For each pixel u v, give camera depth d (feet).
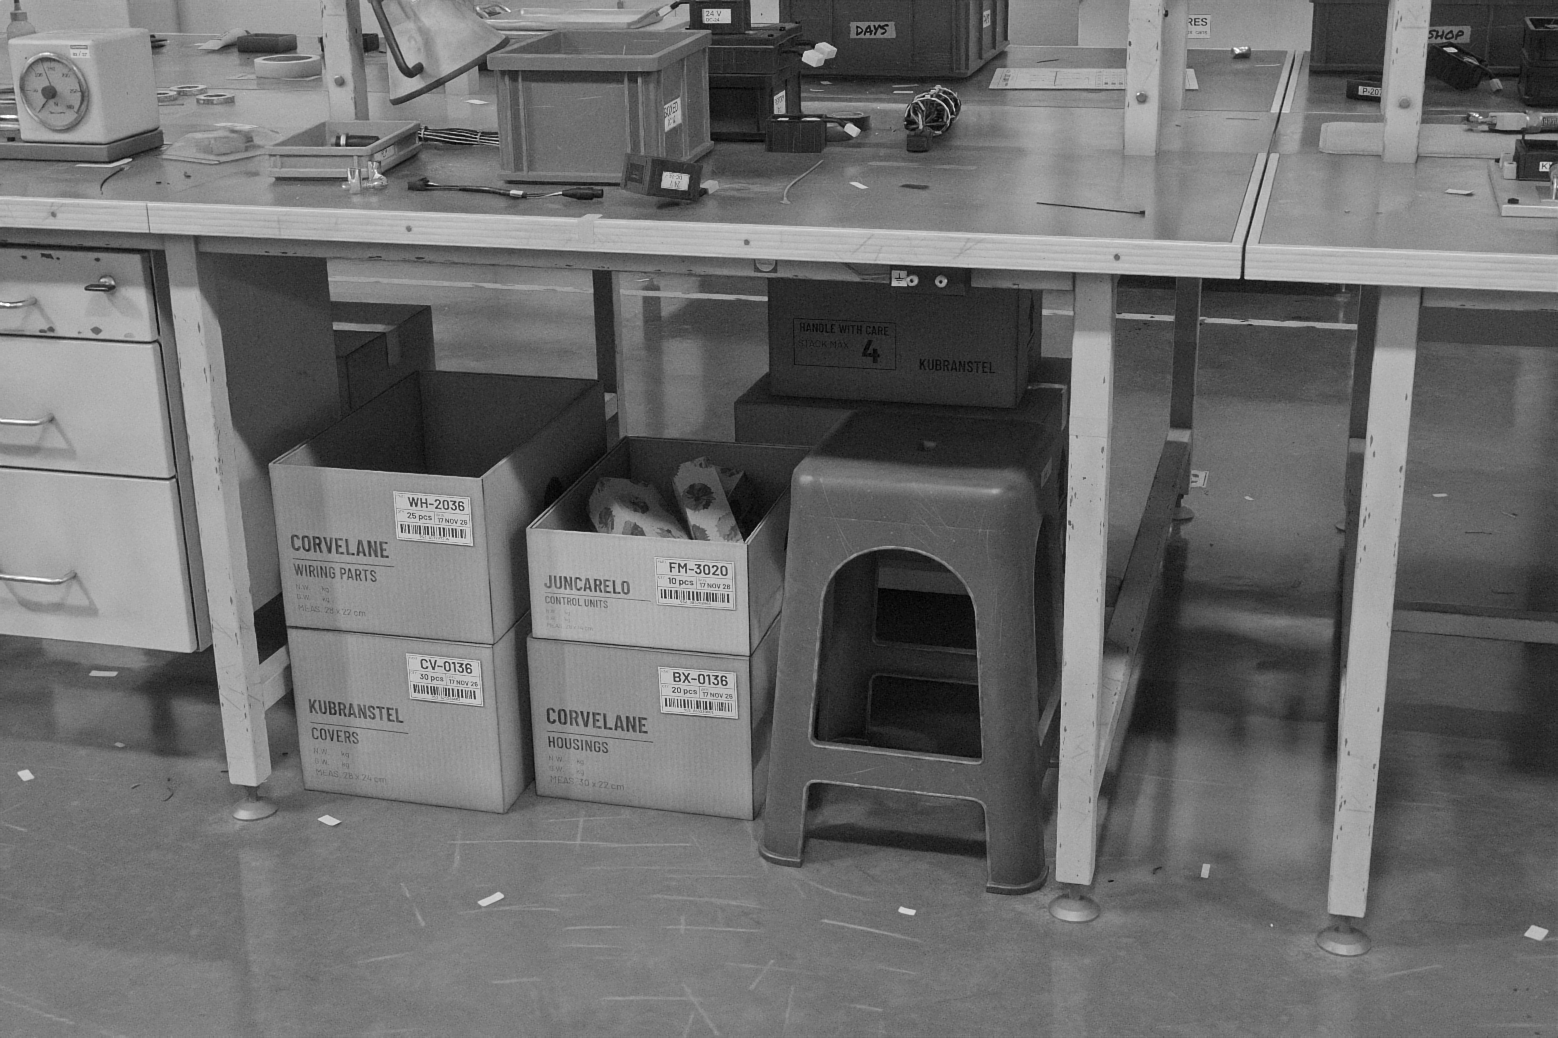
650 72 7.442
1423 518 11.656
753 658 8.204
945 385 10.497
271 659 8.680
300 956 7.493
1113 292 6.821
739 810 8.402
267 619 10.549
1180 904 7.725
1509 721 9.156
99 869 8.127
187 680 9.842
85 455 8.125
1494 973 7.244
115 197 7.582
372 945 7.555
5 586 8.449
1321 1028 6.947
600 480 8.495
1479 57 9.509
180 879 8.040
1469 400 13.816
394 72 8.357
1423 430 13.207
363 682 8.469
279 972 7.394
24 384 8.089
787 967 7.364
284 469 8.210
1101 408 6.948
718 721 8.289
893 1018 7.049
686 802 8.457
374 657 8.411
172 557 8.178
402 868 8.090
